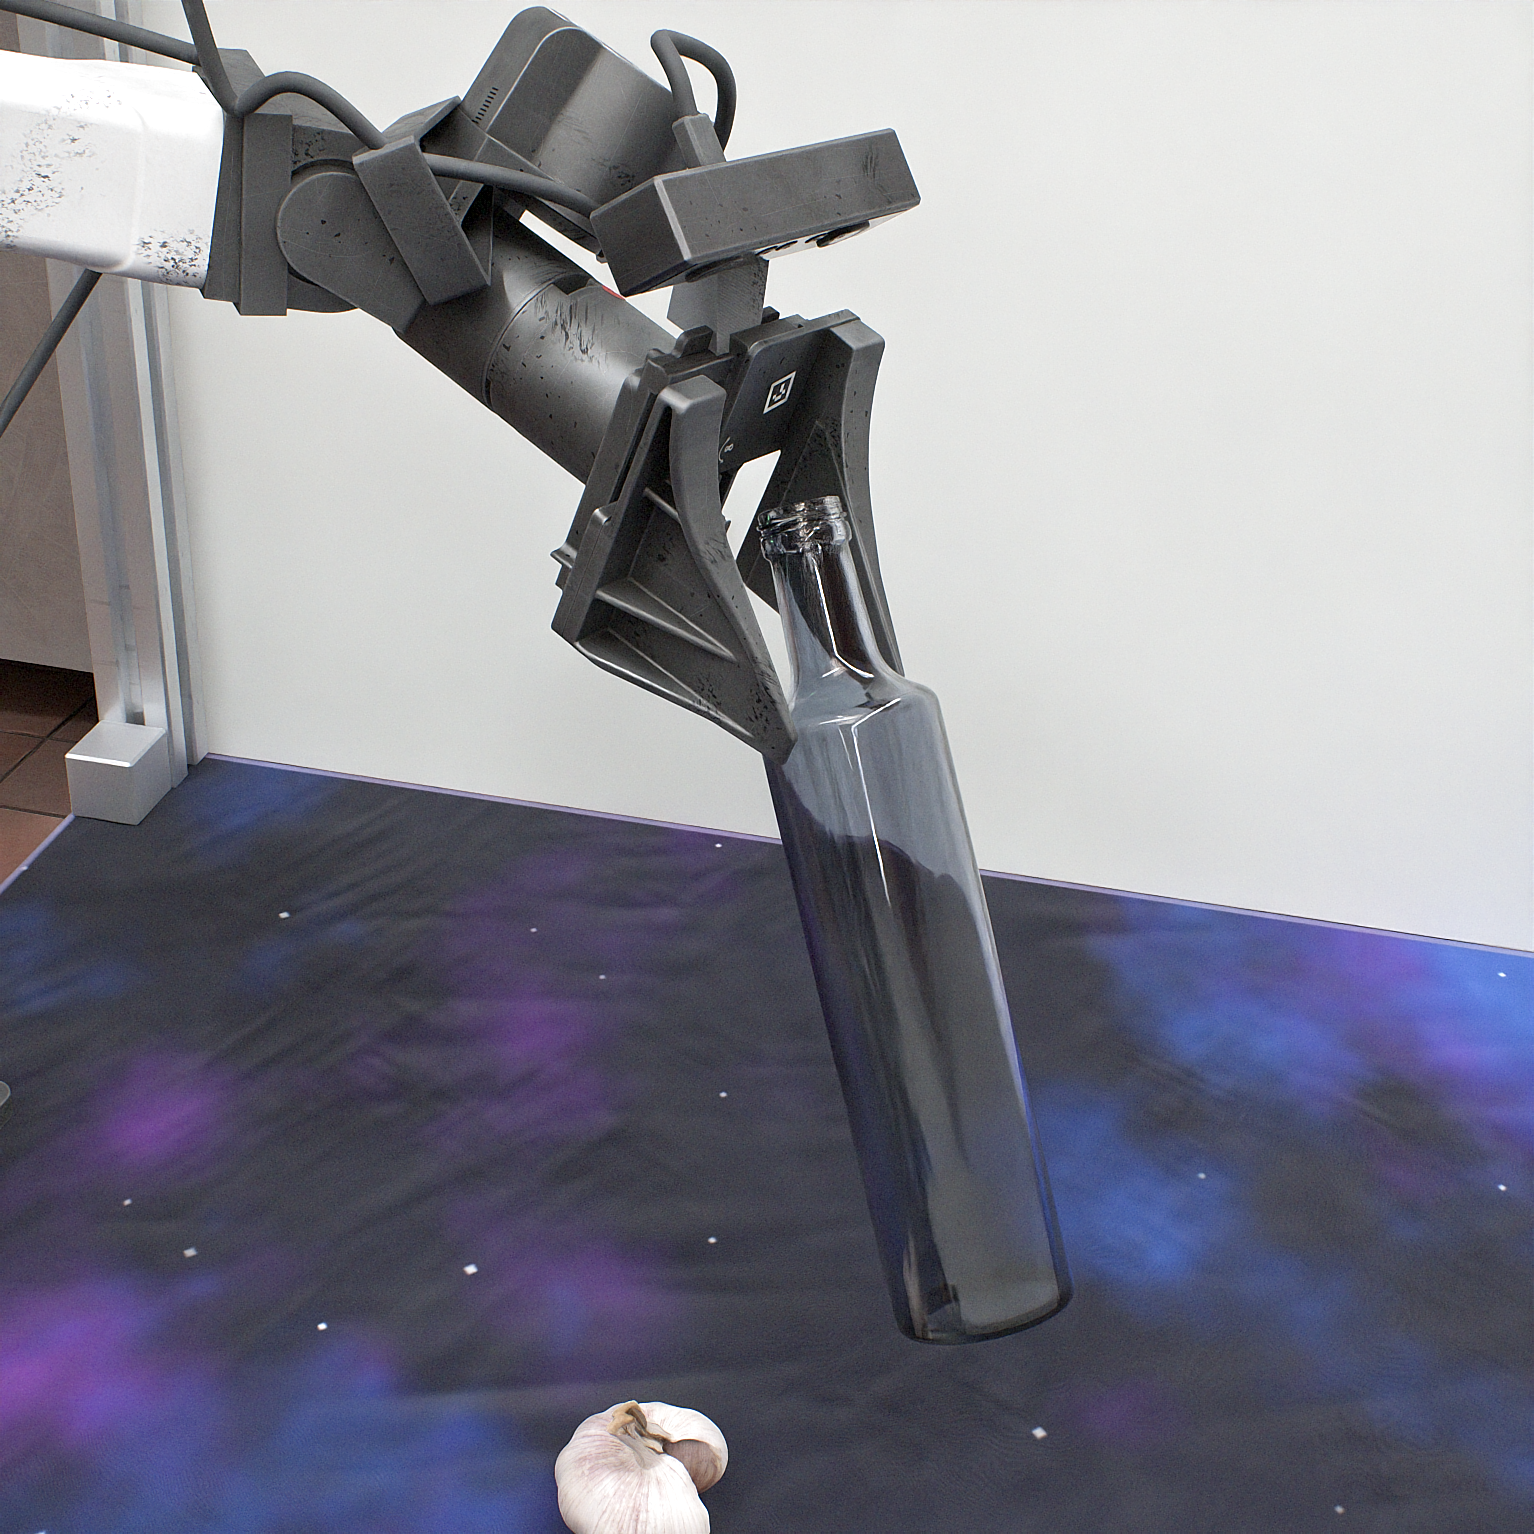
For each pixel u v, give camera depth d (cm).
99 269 66.8
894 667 73.4
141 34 69.7
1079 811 106.8
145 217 65.7
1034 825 107.7
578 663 108.5
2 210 64.7
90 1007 95.7
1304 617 99.6
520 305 71.0
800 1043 96.1
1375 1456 76.8
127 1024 94.8
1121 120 90.7
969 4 89.7
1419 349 92.8
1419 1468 76.4
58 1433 74.6
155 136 64.7
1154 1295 83.3
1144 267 93.4
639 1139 89.8
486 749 112.0
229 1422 75.4
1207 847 106.3
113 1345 78.3
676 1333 80.2
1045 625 102.4
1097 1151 90.7
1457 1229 87.6
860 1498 73.9
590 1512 69.5
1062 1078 94.9
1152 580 100.2
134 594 107.0
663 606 69.3
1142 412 96.5
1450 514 95.9
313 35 95.9
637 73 69.7
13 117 63.6
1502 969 104.1
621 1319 80.7
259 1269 82.0
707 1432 71.3
